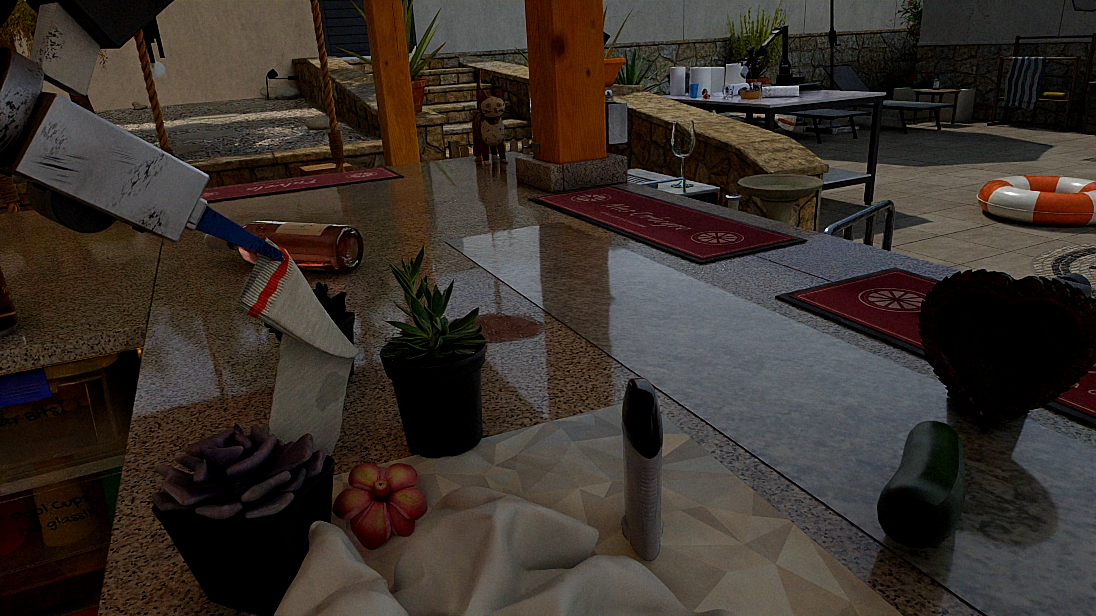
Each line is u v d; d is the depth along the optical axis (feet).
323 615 1.000
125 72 26.337
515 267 3.614
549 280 3.384
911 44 41.899
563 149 5.464
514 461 1.917
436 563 1.283
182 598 1.491
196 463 1.341
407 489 1.655
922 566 1.458
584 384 2.339
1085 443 1.852
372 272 3.681
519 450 1.968
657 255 3.695
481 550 1.235
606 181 5.587
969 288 1.916
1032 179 16.319
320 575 1.163
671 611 1.356
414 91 15.489
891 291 2.966
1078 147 23.906
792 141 13.659
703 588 1.436
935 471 1.499
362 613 1.019
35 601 3.357
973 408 1.915
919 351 2.412
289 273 1.539
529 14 5.389
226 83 27.904
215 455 1.367
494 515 1.268
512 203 5.129
